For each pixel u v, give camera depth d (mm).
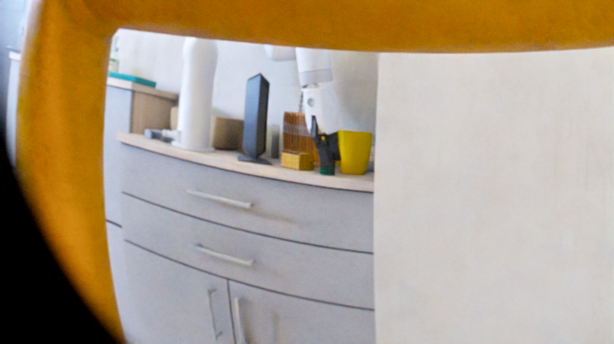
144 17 205
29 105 157
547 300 545
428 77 640
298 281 805
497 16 202
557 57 656
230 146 1128
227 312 755
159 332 697
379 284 543
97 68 209
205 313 744
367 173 1063
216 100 1269
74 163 174
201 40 1002
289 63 1322
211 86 1017
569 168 608
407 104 627
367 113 1291
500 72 646
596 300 546
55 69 175
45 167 153
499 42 213
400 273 551
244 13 207
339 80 1316
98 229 180
